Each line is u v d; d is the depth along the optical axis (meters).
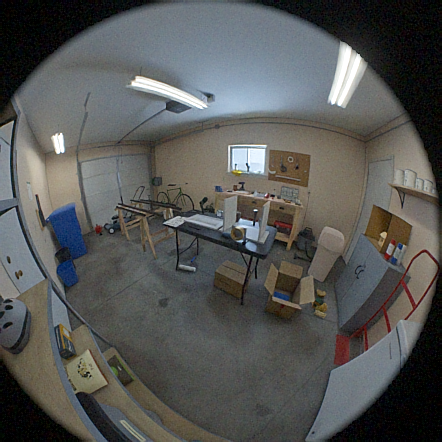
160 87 0.786
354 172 1.230
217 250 2.321
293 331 0.924
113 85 0.644
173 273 1.800
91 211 2.974
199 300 1.400
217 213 1.587
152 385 0.547
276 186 2.425
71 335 0.415
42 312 0.187
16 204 0.146
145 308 1.256
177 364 0.754
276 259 2.026
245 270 1.471
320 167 1.693
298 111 1.247
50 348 0.105
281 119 1.717
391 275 0.292
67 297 1.108
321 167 1.680
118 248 2.351
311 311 1.069
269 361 0.717
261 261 2.004
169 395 0.491
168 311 1.253
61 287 1.128
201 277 1.737
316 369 0.481
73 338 0.405
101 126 1.629
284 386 0.465
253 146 2.411
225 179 3.073
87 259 1.949
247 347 0.880
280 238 2.270
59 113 0.529
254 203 2.312
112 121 1.613
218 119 2.340
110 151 2.868
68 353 0.275
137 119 1.888
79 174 2.359
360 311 0.543
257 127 2.090
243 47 0.306
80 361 0.273
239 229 1.015
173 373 0.675
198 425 0.261
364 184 1.130
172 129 2.943
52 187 1.783
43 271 0.325
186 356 0.828
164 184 4.452
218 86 1.062
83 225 2.878
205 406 0.422
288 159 1.998
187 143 3.248
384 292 0.341
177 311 1.260
